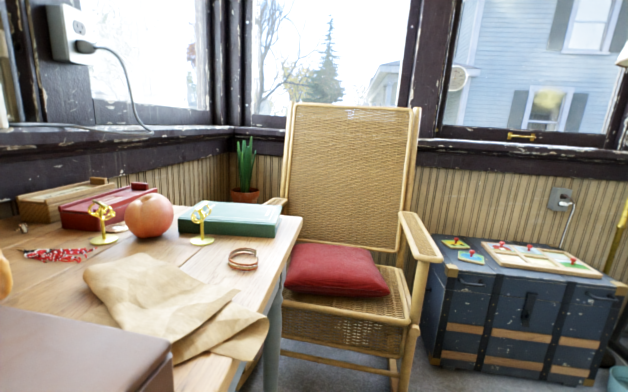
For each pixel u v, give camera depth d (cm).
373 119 128.3
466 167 156.7
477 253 129.2
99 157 80.5
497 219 163.0
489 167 155.3
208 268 45.2
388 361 124.1
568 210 157.5
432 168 161.0
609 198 153.7
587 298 110.2
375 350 94.9
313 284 94.1
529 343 117.3
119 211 61.2
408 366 92.5
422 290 86.0
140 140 90.7
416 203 166.3
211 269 44.9
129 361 18.1
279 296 71.6
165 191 115.2
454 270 113.6
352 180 130.4
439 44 146.2
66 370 17.2
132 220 50.9
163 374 19.6
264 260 48.9
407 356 91.8
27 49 62.6
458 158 156.1
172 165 118.7
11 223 57.8
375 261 177.4
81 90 75.4
